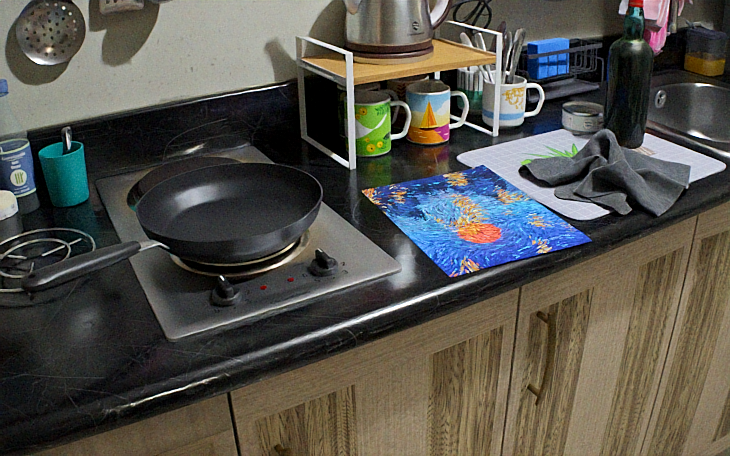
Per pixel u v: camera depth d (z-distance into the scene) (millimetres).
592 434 1128
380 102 1114
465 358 864
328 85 1244
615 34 1607
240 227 867
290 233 785
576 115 1225
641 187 951
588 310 971
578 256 864
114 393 609
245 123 1188
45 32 969
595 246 877
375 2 1088
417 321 754
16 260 844
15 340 681
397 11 1089
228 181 958
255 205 927
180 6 1073
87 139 1053
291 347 684
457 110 1385
